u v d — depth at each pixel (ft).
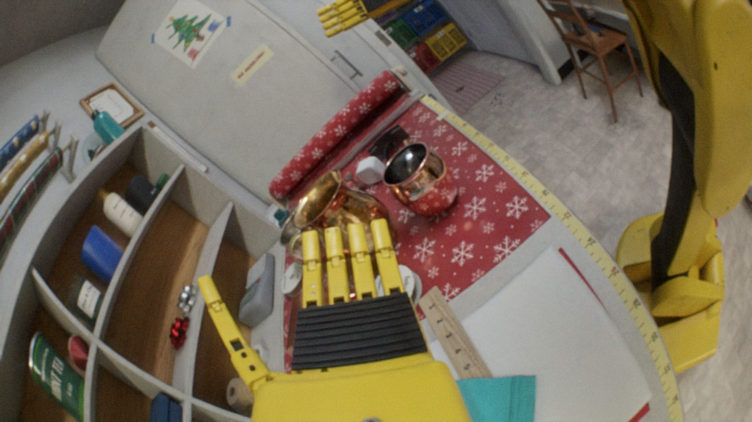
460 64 9.107
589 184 3.715
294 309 1.394
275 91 3.032
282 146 3.418
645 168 2.819
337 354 0.492
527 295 0.932
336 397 0.254
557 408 0.583
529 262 1.002
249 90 2.956
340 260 0.813
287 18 3.954
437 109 2.129
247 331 2.178
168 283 1.805
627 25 2.708
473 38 8.363
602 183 3.507
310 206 1.602
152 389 0.944
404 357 0.472
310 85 3.075
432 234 1.467
